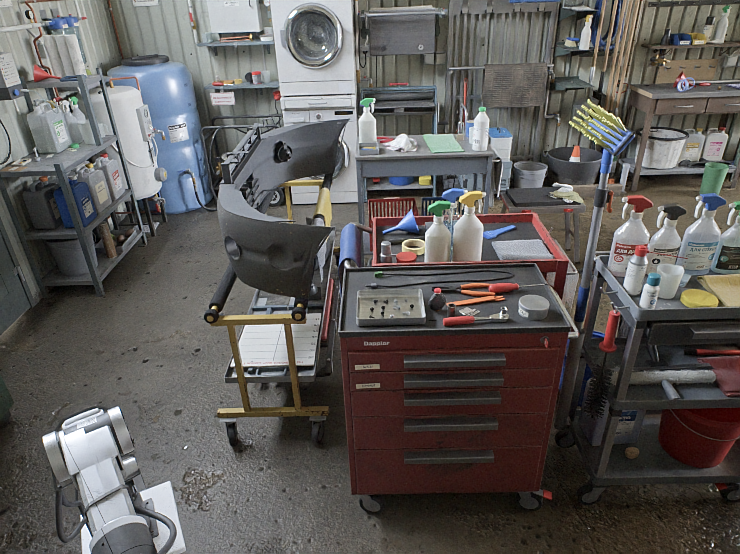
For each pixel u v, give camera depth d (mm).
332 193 4727
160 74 4179
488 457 1782
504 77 4511
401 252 2022
